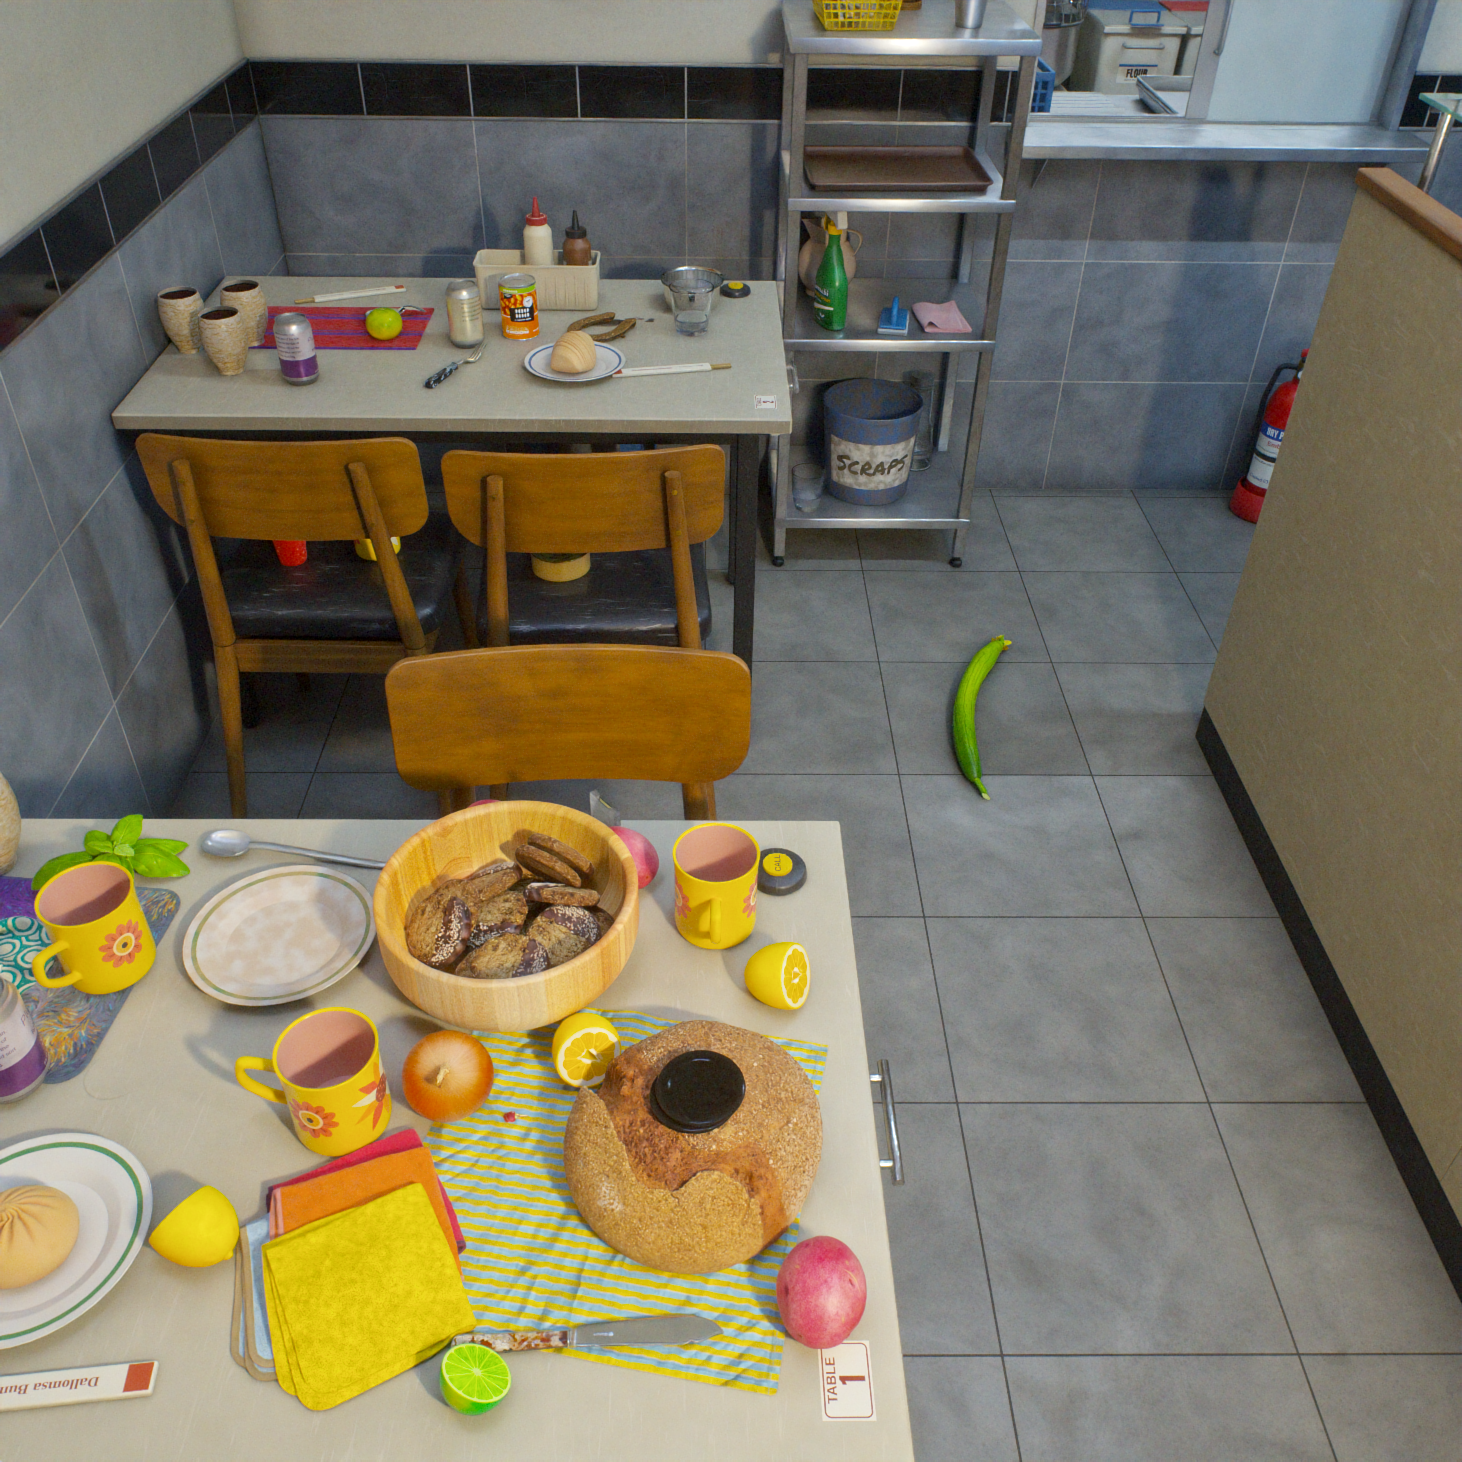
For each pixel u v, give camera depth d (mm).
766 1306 1036
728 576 3243
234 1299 1036
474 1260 1064
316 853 1419
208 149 2759
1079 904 2412
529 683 1661
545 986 1161
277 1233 1060
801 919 1367
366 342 2555
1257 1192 1949
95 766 2257
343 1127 1111
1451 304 1842
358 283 2821
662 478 2110
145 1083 1196
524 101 3049
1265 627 2448
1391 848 1997
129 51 2397
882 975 2272
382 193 3173
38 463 2060
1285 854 2360
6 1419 962
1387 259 2016
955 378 3426
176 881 1399
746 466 2417
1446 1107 1847
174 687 2592
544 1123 1166
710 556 3373
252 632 2361
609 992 1287
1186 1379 1730
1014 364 3456
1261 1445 1666
